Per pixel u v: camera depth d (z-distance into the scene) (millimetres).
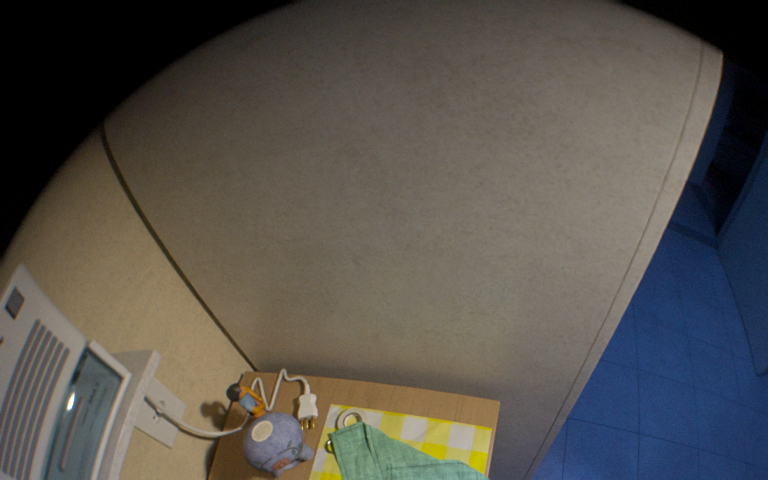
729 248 1718
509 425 768
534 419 720
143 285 335
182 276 412
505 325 473
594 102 151
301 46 92
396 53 123
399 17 76
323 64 124
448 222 321
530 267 364
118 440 239
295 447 499
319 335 559
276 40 70
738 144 1655
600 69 113
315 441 612
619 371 1621
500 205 289
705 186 2218
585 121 174
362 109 186
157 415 455
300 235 348
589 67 114
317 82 146
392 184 277
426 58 130
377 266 398
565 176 239
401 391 631
